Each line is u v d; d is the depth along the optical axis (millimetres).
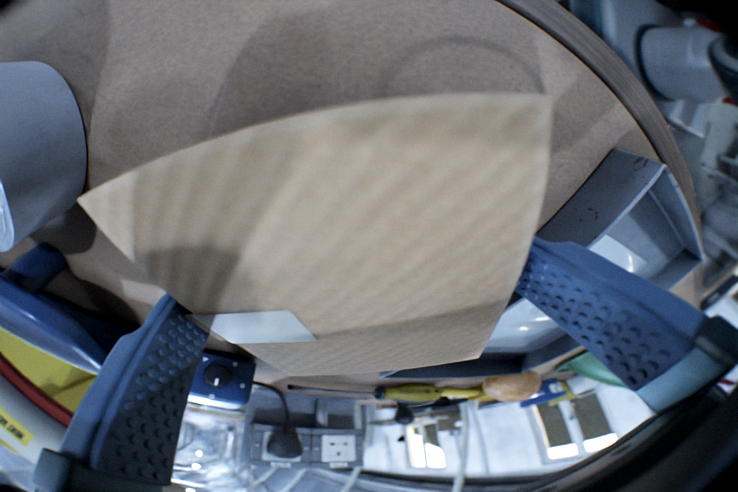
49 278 103
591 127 69
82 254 116
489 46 51
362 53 56
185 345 61
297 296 57
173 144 76
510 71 57
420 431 3055
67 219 95
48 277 102
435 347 83
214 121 71
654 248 119
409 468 2609
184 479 5395
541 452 1435
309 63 58
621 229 105
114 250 114
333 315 63
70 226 99
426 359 93
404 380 298
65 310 146
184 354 57
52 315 76
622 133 67
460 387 377
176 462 8456
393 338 74
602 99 58
